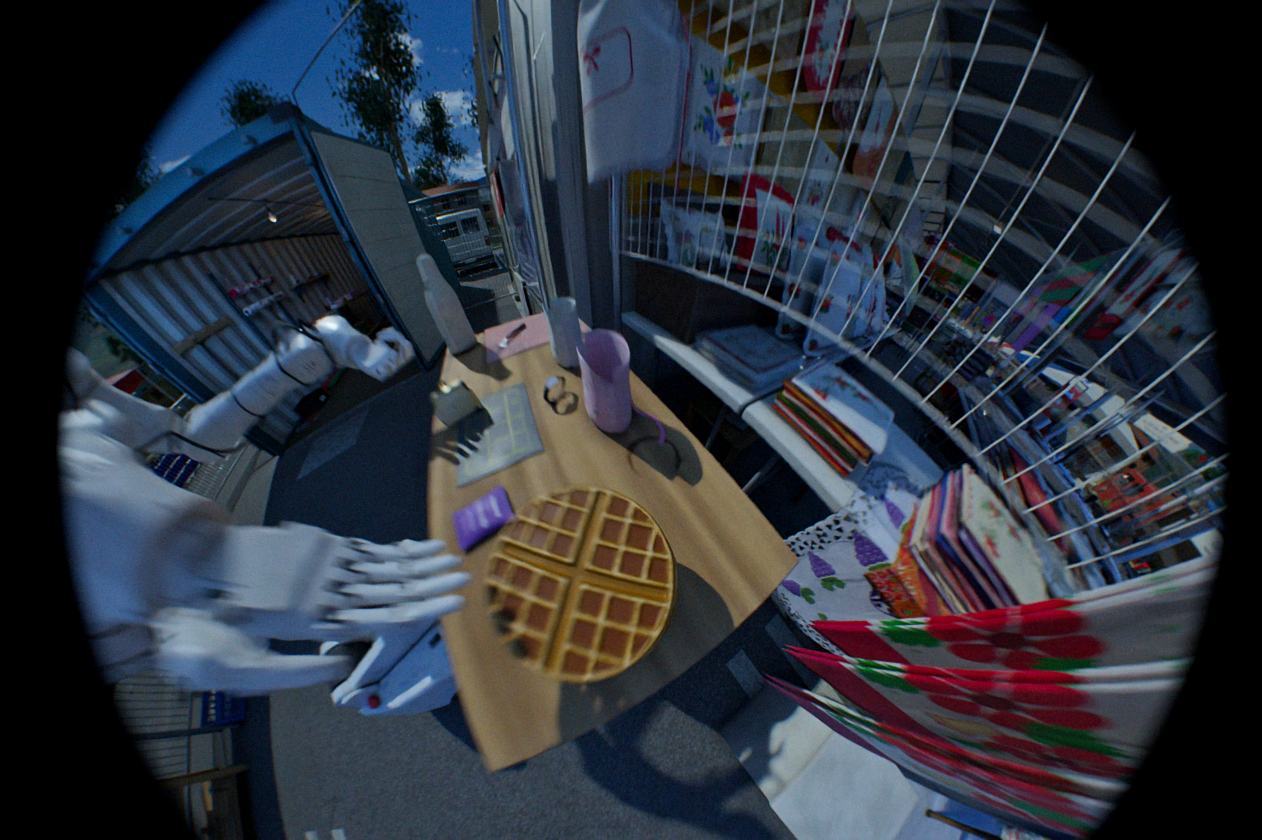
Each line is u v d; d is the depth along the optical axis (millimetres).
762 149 475
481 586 239
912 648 150
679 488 347
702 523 315
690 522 315
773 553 288
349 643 313
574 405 448
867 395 437
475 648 192
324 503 901
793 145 464
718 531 308
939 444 1433
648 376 1602
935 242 1480
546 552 178
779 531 1079
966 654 90
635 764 475
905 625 150
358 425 1375
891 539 318
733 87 269
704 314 622
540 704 167
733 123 371
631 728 562
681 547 293
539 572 167
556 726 155
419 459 1216
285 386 176
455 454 360
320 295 1661
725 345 598
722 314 659
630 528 198
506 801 322
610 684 189
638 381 505
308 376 209
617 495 216
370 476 1091
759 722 480
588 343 365
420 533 932
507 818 279
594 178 360
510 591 155
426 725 429
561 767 445
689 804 372
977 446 582
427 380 1778
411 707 319
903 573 274
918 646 142
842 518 376
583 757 479
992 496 217
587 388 344
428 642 417
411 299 1473
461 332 543
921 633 134
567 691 180
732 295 613
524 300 983
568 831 285
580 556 182
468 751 414
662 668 203
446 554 255
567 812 334
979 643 77
